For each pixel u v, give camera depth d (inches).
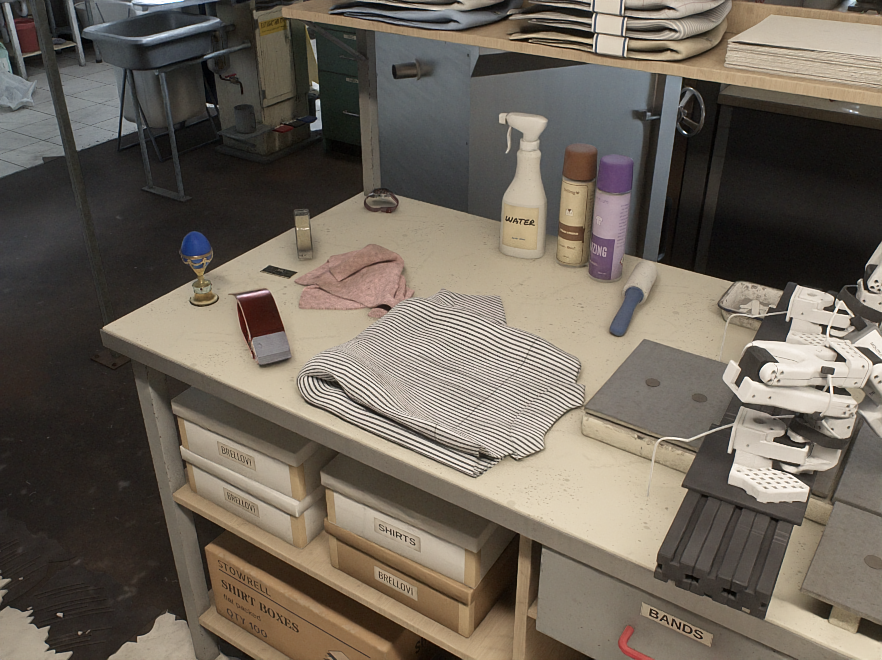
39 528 94.51
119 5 175.44
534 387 53.39
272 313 57.33
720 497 40.29
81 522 95.02
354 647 65.33
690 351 57.88
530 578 48.92
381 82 97.39
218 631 74.60
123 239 156.41
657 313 62.19
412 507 53.96
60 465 103.07
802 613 39.21
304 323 61.31
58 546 92.13
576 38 53.29
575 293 64.78
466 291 65.16
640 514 44.71
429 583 55.85
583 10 55.88
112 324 61.36
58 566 89.78
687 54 50.49
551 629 47.87
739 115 108.74
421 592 57.08
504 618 57.86
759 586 35.94
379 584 59.45
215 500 67.19
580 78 78.74
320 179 180.71
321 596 67.64
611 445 49.35
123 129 209.18
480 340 56.76
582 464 48.10
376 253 66.44
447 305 59.23
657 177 85.87
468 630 56.05
